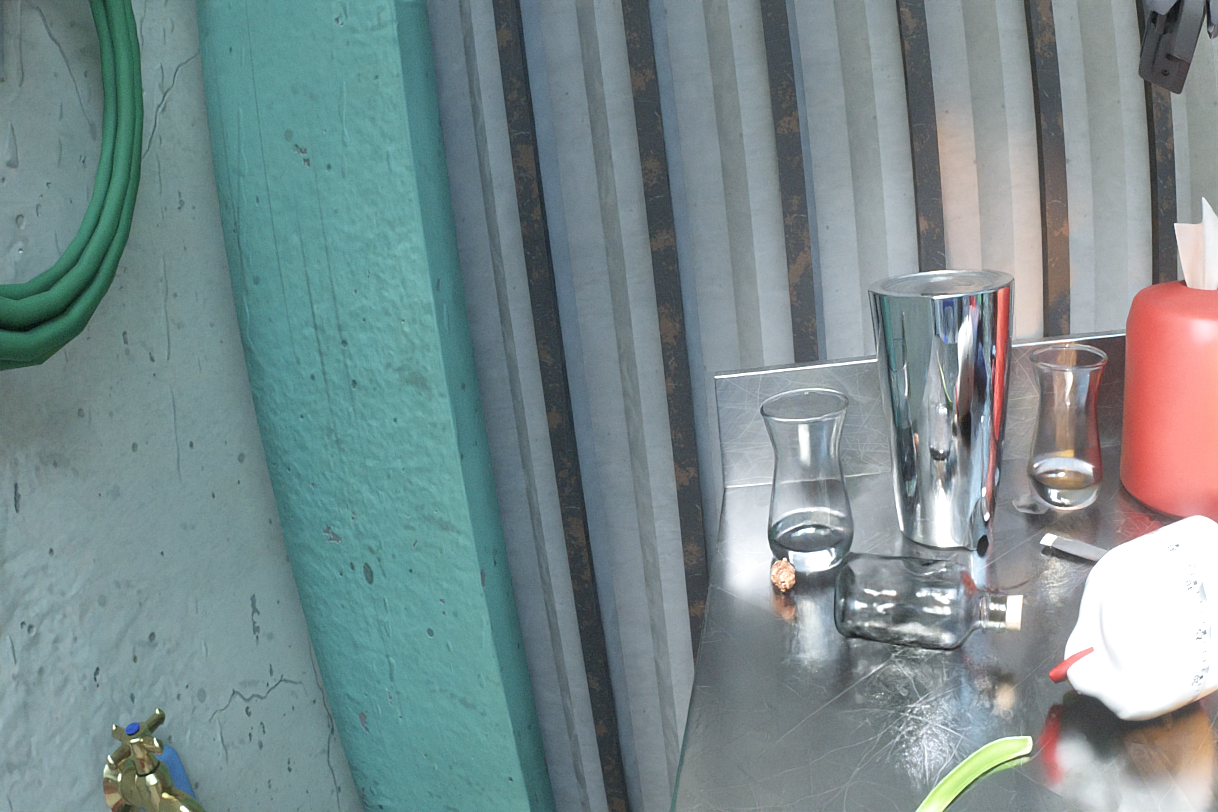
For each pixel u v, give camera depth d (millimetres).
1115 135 508
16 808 366
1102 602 251
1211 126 478
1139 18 468
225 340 676
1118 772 230
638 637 752
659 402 655
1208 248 374
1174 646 219
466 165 673
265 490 724
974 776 255
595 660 721
